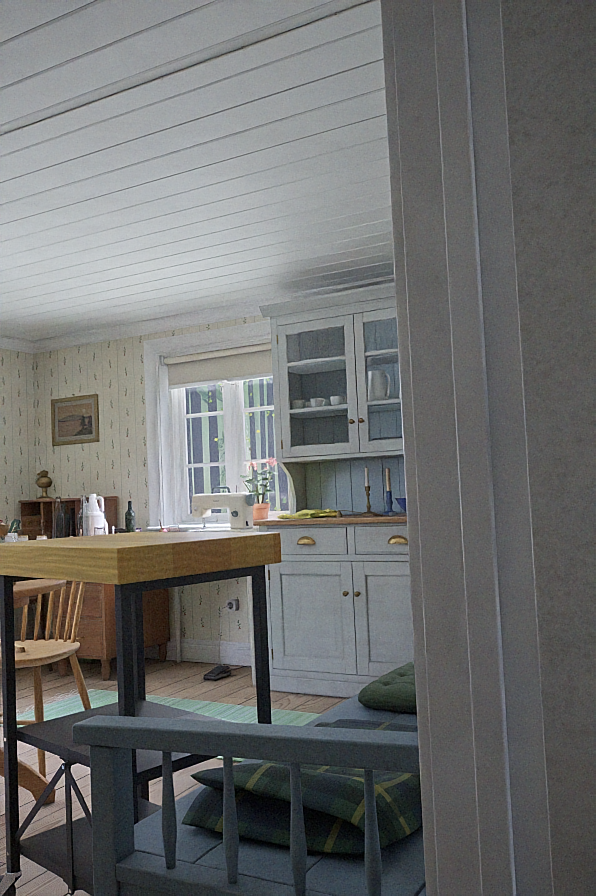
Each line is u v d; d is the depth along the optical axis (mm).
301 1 1820
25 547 1858
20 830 1941
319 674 3892
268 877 1100
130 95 2209
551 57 688
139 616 2271
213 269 3938
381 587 3747
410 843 1186
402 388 814
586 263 666
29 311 4628
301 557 3956
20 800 2675
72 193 2890
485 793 741
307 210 3178
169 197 2972
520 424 747
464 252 764
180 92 2204
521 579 743
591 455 662
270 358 4684
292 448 4173
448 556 777
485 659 744
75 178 2760
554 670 681
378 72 2147
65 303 4479
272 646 4022
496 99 766
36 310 4611
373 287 3928
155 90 2188
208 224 3284
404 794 1236
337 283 4310
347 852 1133
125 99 2229
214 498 4409
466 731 764
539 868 729
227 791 1090
